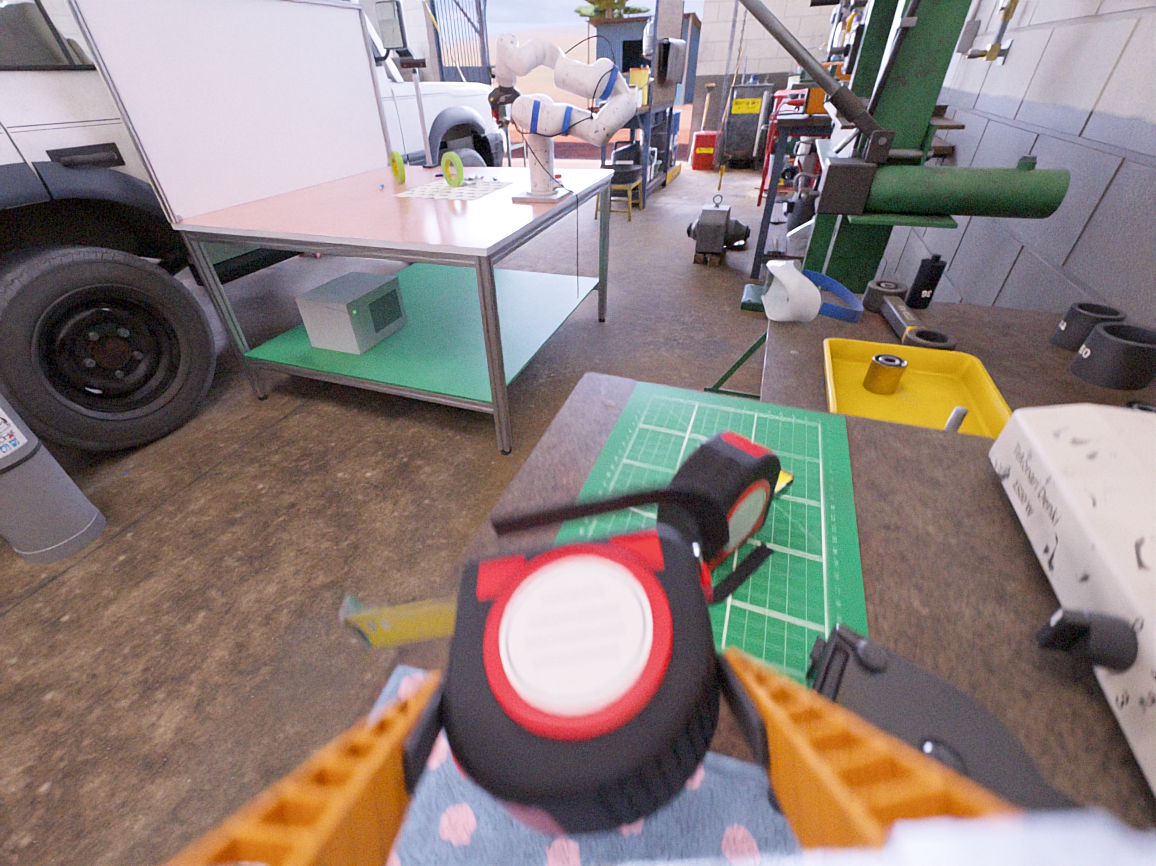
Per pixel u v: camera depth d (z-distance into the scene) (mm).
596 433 416
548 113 1619
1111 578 233
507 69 1666
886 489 351
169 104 1697
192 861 73
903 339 694
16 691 1172
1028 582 285
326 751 1044
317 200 2007
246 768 1023
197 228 1734
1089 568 247
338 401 2183
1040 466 299
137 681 1181
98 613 1339
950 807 73
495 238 1451
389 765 101
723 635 262
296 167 2197
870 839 65
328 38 2226
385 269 3675
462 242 1428
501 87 1733
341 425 2030
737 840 191
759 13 853
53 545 1470
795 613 271
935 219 897
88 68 1562
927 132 919
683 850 189
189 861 73
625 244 3991
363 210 1823
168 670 1201
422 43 7779
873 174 892
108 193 1629
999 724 197
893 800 72
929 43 854
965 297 1373
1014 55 1368
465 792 207
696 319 2762
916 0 808
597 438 411
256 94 1970
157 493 1728
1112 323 640
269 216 1794
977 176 855
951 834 59
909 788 73
